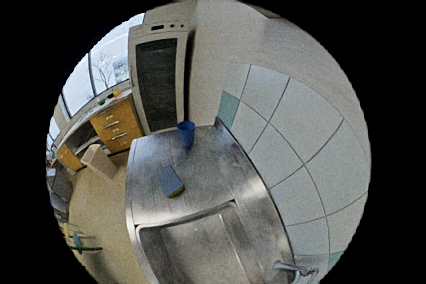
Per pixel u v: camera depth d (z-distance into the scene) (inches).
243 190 12.52
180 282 6.24
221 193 12.02
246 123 11.72
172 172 11.33
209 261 10.51
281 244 6.88
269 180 9.98
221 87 14.49
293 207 6.54
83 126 21.41
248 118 11.05
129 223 7.38
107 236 15.69
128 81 26.87
